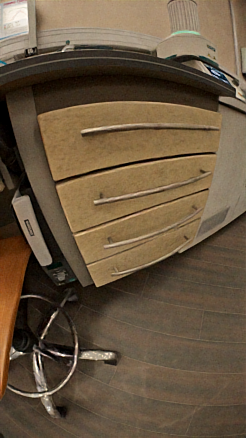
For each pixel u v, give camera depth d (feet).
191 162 0.959
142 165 0.828
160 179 0.939
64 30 0.913
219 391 0.735
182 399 0.804
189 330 1.591
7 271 0.714
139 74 0.530
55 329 1.747
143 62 0.417
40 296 1.587
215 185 1.676
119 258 1.261
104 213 0.919
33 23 0.588
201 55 0.903
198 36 0.720
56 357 1.010
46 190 0.752
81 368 1.290
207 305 1.830
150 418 0.658
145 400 0.886
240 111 1.154
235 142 1.376
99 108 0.555
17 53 0.907
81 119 0.558
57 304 1.513
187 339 1.491
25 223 0.734
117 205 0.924
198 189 1.169
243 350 1.076
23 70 0.290
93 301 2.143
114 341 1.618
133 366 1.304
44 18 0.698
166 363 1.275
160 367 1.244
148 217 1.103
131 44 1.350
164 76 0.539
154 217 1.132
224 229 3.051
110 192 0.850
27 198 0.676
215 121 0.815
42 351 1.035
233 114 1.105
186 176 1.020
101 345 1.575
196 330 1.565
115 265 1.301
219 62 1.936
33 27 0.636
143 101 0.609
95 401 0.900
